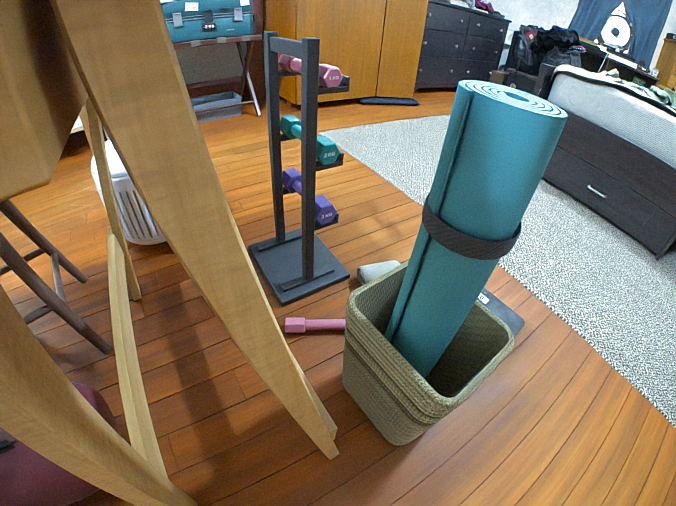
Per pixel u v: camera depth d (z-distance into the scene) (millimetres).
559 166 1352
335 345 730
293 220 1092
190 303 795
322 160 615
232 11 1431
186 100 67
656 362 659
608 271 962
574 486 458
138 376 448
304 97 520
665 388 591
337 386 651
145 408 411
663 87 1995
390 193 1264
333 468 520
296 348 718
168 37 56
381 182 1329
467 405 619
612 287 899
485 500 464
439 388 607
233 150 1514
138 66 56
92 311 741
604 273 953
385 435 550
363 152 1544
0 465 279
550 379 658
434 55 2436
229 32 1499
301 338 744
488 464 518
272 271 875
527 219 1182
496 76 1875
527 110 200
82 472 134
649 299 855
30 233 593
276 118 694
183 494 360
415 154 1571
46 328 678
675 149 861
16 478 282
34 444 100
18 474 285
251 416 588
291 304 816
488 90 236
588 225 1190
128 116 61
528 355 713
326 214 718
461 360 528
